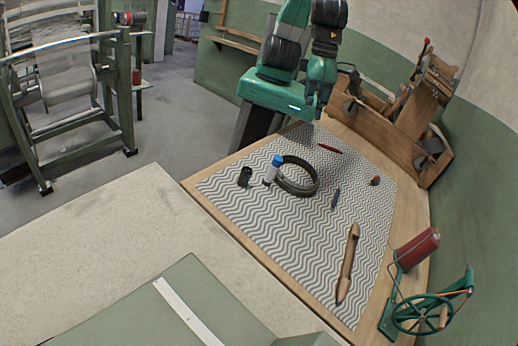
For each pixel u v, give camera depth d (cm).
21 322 14.1
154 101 232.9
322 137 81.6
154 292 18.5
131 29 126.3
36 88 100.3
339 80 89.0
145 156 166.3
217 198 51.0
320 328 18.5
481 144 32.7
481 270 15.8
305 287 37.2
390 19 87.8
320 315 33.2
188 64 351.4
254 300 20.9
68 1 86.3
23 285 17.0
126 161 159.5
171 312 17.4
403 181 71.8
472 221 28.1
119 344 14.4
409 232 50.6
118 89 129.8
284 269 39.9
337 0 26.2
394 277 38.8
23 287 16.9
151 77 286.3
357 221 51.4
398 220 53.9
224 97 260.4
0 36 65.8
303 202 53.8
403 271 39.4
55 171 141.6
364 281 38.2
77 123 160.5
